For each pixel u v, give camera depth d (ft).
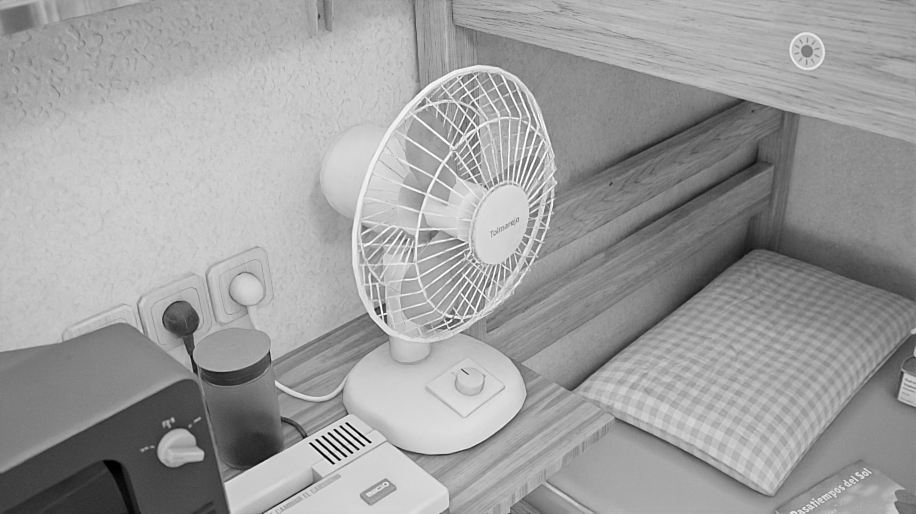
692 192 6.056
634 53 3.115
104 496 2.158
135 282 3.417
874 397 5.122
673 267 6.225
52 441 1.983
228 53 3.360
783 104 2.772
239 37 3.368
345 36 3.696
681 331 5.169
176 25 3.182
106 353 2.251
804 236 6.614
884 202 6.060
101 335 2.321
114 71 3.085
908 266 6.100
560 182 5.020
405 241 3.468
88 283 3.285
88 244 3.234
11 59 2.840
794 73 2.707
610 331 5.935
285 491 3.123
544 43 3.404
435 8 3.719
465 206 3.058
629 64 3.149
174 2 3.148
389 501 3.000
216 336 3.323
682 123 5.679
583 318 5.272
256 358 3.196
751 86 2.830
